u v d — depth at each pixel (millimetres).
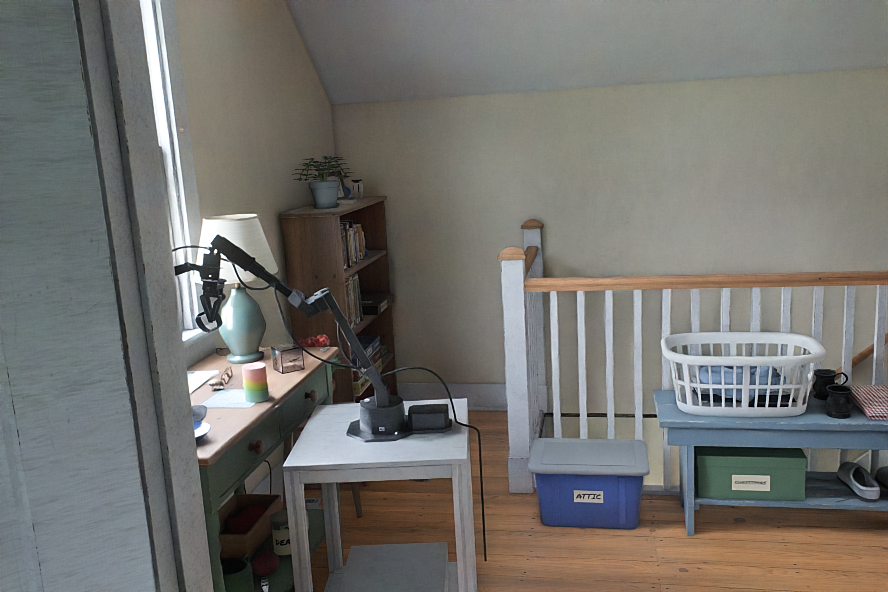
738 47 3803
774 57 3842
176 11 2782
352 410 2525
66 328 888
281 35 3691
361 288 4367
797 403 2911
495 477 3653
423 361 4563
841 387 2929
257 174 3402
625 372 4368
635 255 4231
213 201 3014
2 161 836
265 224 3473
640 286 3233
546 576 2831
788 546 2945
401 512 3367
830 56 3814
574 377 4425
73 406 904
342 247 3658
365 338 4022
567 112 4144
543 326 4342
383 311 4371
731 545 2971
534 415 4081
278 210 3615
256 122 3403
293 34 3835
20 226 853
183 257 2800
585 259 4282
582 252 4277
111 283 904
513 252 3278
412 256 4448
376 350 4009
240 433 2113
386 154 4357
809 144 3973
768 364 2836
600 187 4192
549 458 3178
